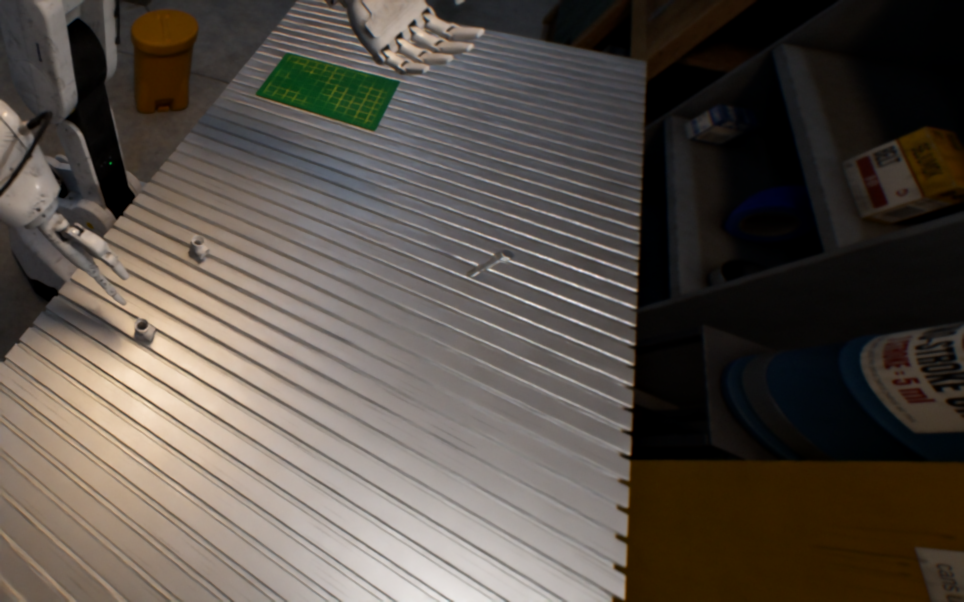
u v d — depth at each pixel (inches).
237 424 20.73
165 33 67.30
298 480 19.18
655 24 50.40
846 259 28.10
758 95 43.85
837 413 24.79
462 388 20.78
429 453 19.34
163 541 18.33
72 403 21.97
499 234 25.46
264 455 19.86
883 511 20.22
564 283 23.56
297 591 17.02
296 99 33.86
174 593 17.31
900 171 28.77
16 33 24.63
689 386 42.76
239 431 20.68
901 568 18.99
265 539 18.06
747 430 28.45
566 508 18.11
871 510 20.55
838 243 28.63
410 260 24.98
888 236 26.40
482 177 27.99
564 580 16.53
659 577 26.67
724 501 25.68
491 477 18.62
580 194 26.58
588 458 18.71
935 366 21.96
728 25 50.87
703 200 42.01
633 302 22.45
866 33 37.37
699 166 44.35
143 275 25.96
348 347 22.39
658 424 36.17
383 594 17.10
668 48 46.75
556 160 28.26
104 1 25.29
